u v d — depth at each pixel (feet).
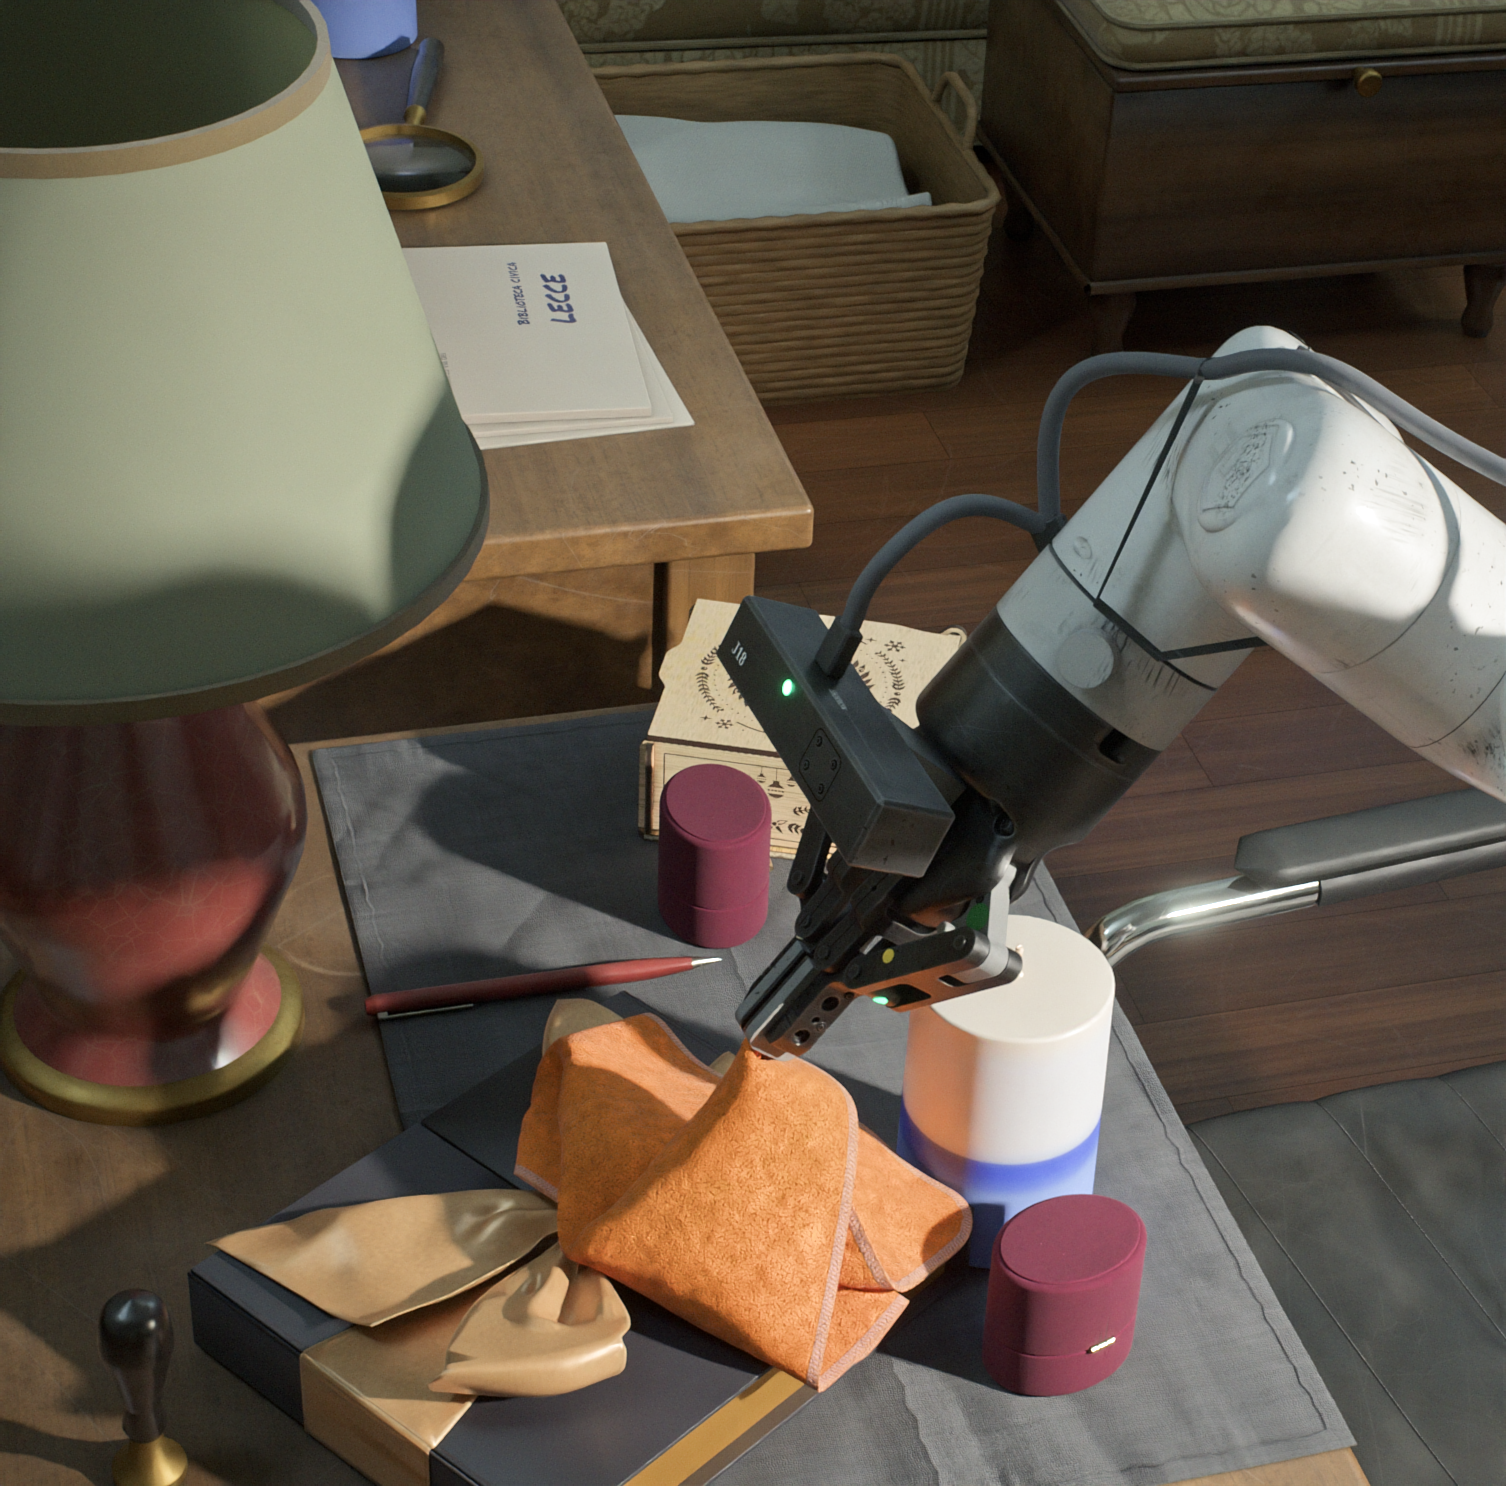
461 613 5.121
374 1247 3.770
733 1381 3.688
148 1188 4.041
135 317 3.349
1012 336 10.713
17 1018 4.202
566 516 5.011
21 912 3.926
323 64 3.492
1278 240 10.384
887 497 9.828
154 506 3.419
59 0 3.765
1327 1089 7.794
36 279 3.307
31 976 4.079
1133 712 3.546
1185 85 9.906
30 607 3.422
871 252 9.950
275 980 4.301
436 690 5.190
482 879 4.582
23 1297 3.876
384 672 5.140
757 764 4.595
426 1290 3.740
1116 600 3.511
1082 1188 4.034
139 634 3.457
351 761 4.782
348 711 5.161
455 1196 3.857
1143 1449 3.821
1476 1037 7.997
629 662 5.274
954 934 3.567
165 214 3.332
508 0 6.569
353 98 6.144
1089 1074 3.915
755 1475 3.739
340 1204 3.865
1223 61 9.931
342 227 3.521
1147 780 8.757
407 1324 3.709
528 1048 4.299
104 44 3.822
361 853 4.607
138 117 3.910
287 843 4.037
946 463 10.018
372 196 3.614
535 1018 4.353
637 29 10.968
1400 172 10.378
